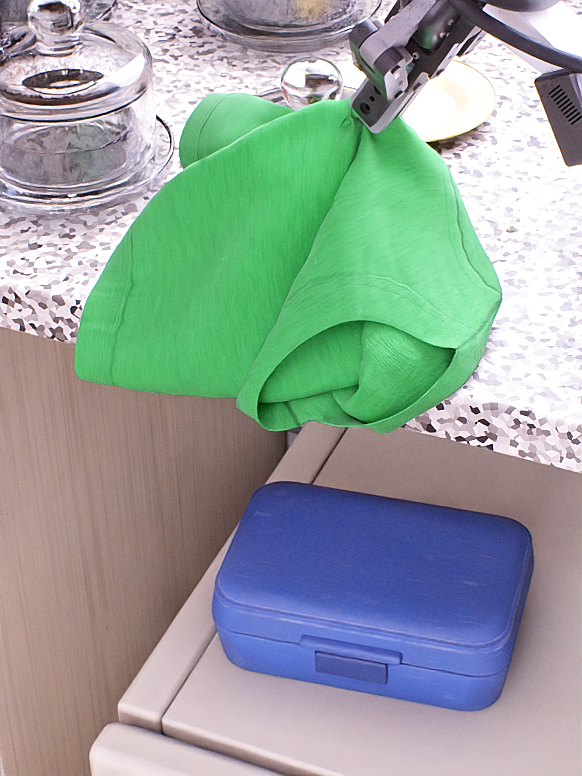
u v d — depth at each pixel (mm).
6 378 1166
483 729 1224
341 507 1293
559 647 1282
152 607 1492
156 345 904
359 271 867
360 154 877
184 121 1080
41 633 1304
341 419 877
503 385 872
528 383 873
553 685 1254
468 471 1435
